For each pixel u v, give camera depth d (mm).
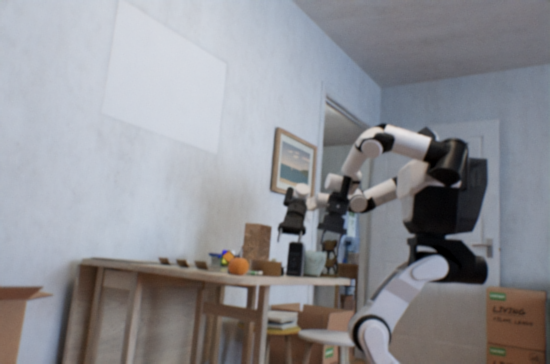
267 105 2758
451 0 2893
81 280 1628
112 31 1840
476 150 3696
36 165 1565
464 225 1725
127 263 1493
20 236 1513
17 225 1506
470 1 2887
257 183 2649
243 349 2031
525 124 3642
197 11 2264
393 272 1817
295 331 2267
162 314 1939
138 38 1950
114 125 1836
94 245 1744
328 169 6688
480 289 3493
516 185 3594
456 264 1732
